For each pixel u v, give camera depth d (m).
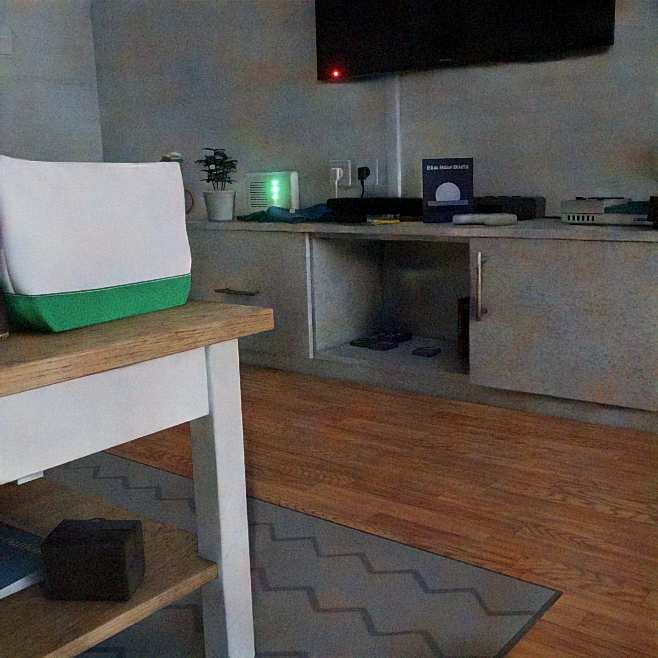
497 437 1.823
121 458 1.747
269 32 2.779
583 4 2.050
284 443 1.828
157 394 0.855
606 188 2.155
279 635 1.058
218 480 0.930
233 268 2.512
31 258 0.800
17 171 0.794
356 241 2.487
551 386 1.915
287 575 1.216
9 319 0.910
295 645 1.034
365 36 2.469
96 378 0.792
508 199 2.154
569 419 1.936
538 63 2.212
